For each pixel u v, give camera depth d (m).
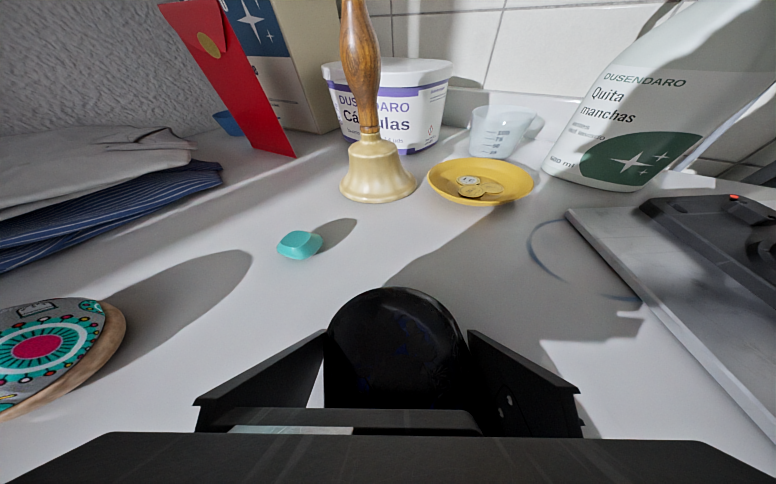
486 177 0.244
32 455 0.101
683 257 0.151
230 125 0.353
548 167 0.245
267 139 0.301
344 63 0.148
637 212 0.185
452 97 0.336
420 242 0.184
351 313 0.115
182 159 0.219
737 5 0.125
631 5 0.210
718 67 0.138
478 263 0.167
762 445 0.094
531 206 0.212
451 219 0.203
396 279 0.160
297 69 0.284
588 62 0.252
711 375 0.112
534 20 0.249
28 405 0.101
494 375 0.086
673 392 0.108
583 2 0.223
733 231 0.154
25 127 0.271
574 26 0.237
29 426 0.108
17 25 0.237
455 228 0.195
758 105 0.216
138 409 0.111
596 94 0.182
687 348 0.118
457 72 0.325
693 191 0.219
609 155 0.200
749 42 0.128
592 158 0.210
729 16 0.128
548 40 0.255
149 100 0.334
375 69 0.151
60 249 0.191
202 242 0.195
